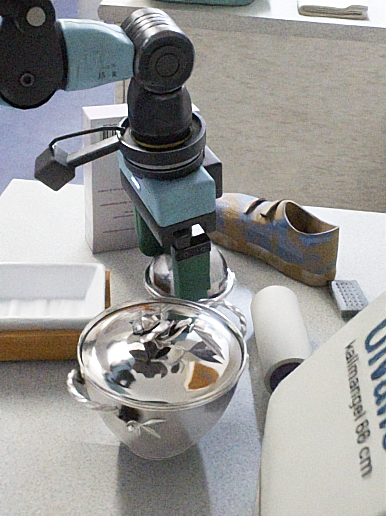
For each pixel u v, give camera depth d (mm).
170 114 524
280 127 1372
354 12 1295
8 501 489
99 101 3409
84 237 789
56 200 858
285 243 734
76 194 874
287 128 1372
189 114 539
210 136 1394
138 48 486
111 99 3441
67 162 549
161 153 530
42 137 3009
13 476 507
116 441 540
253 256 776
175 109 523
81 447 533
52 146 543
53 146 548
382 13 1348
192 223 565
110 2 1295
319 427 302
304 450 302
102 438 542
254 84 1333
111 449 533
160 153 530
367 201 1437
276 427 334
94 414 562
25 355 601
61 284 651
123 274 732
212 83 1339
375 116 1344
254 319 637
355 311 685
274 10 1318
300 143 1385
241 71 1323
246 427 560
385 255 794
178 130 535
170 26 492
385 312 311
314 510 272
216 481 514
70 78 479
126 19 512
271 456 325
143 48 485
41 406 566
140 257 761
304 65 1307
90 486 503
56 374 599
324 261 717
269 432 342
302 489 287
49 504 488
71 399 575
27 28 420
